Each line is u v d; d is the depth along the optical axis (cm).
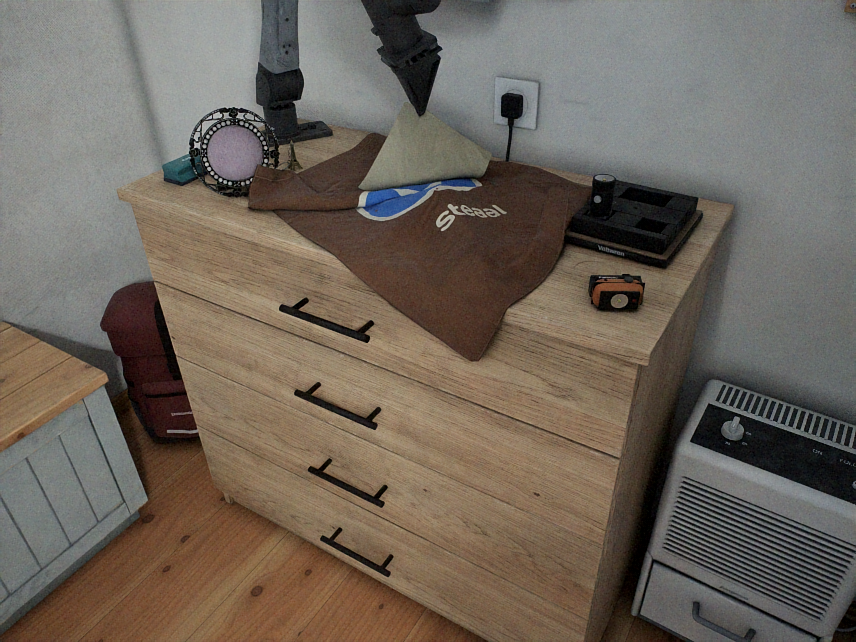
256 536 162.3
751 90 101.8
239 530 163.8
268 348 122.5
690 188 114.0
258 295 115.9
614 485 93.9
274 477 146.3
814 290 111.6
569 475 97.6
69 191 166.7
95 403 143.5
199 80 163.6
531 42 115.9
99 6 159.8
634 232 94.2
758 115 103.0
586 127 118.3
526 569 114.5
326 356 114.3
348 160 128.1
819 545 105.6
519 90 120.5
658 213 98.6
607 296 84.0
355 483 129.9
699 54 103.1
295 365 120.6
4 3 142.5
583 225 98.1
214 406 144.6
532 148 125.8
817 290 111.4
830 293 110.5
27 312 166.4
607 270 93.7
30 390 138.3
